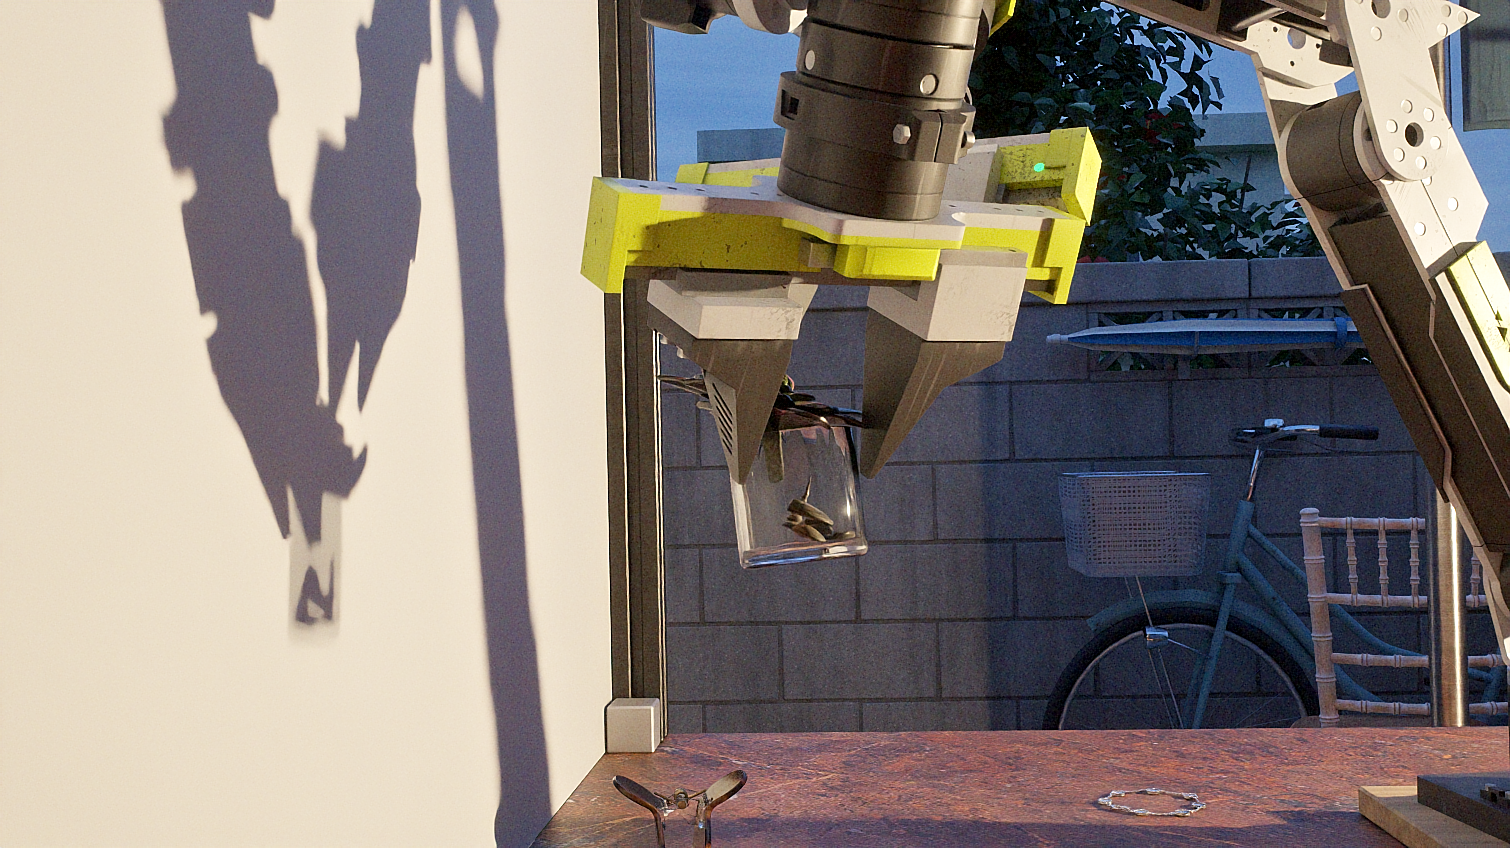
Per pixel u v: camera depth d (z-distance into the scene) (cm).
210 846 44.9
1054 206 58.5
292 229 52.7
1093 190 58.9
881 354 54.8
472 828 75.3
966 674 381.9
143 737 40.9
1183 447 380.0
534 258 93.3
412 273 67.1
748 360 49.6
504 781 82.3
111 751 39.1
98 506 38.7
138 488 40.9
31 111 35.9
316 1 55.6
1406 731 116.8
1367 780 100.4
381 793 61.1
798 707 384.0
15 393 35.0
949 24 47.0
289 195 52.5
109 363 39.5
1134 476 332.2
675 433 386.5
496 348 82.7
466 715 74.6
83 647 37.8
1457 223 74.2
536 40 95.4
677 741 119.1
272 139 51.0
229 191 47.4
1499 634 82.7
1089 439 381.2
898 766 108.0
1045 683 380.9
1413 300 75.7
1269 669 378.1
